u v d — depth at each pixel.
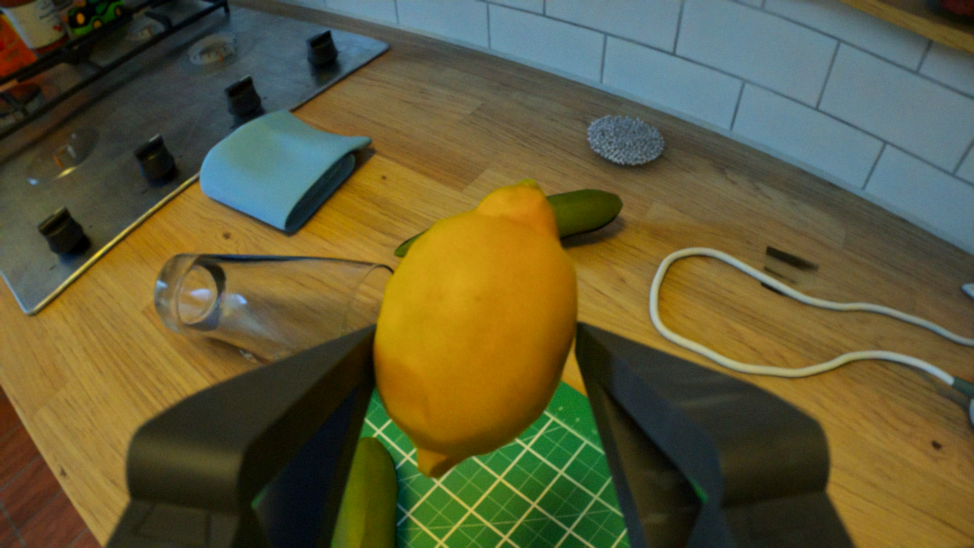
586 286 0.403
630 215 0.451
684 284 0.402
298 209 0.453
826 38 0.399
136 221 0.455
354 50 0.644
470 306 0.113
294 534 0.095
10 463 1.167
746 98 0.489
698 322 0.379
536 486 0.304
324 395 0.101
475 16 0.616
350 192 0.476
